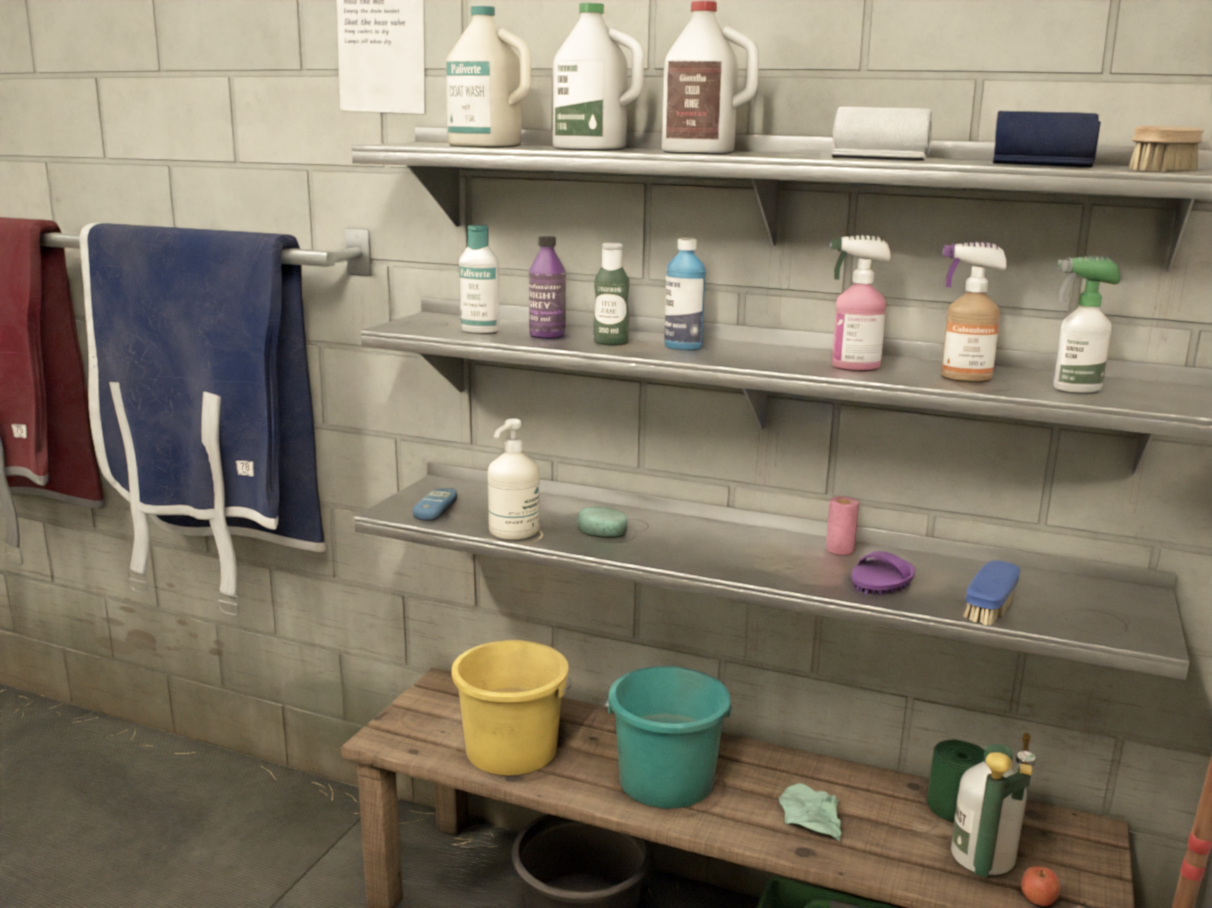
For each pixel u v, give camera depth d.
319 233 2.450
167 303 2.430
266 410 2.389
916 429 2.068
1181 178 1.574
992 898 1.893
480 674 2.348
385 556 2.641
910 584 1.974
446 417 2.461
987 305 1.813
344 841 2.676
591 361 2.019
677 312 2.033
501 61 2.000
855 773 2.252
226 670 2.963
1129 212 1.826
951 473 2.066
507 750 2.205
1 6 2.616
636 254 2.181
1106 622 1.834
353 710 2.825
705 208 2.102
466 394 2.424
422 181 2.146
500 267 2.304
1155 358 1.874
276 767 2.970
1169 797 2.080
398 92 2.275
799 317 2.092
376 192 2.365
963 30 1.843
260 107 2.416
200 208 2.557
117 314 2.477
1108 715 2.082
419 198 2.329
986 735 2.187
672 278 2.021
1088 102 1.803
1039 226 1.885
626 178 2.148
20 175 2.744
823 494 2.179
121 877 2.530
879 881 1.934
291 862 2.596
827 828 2.039
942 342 2.004
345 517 2.653
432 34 2.212
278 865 2.585
